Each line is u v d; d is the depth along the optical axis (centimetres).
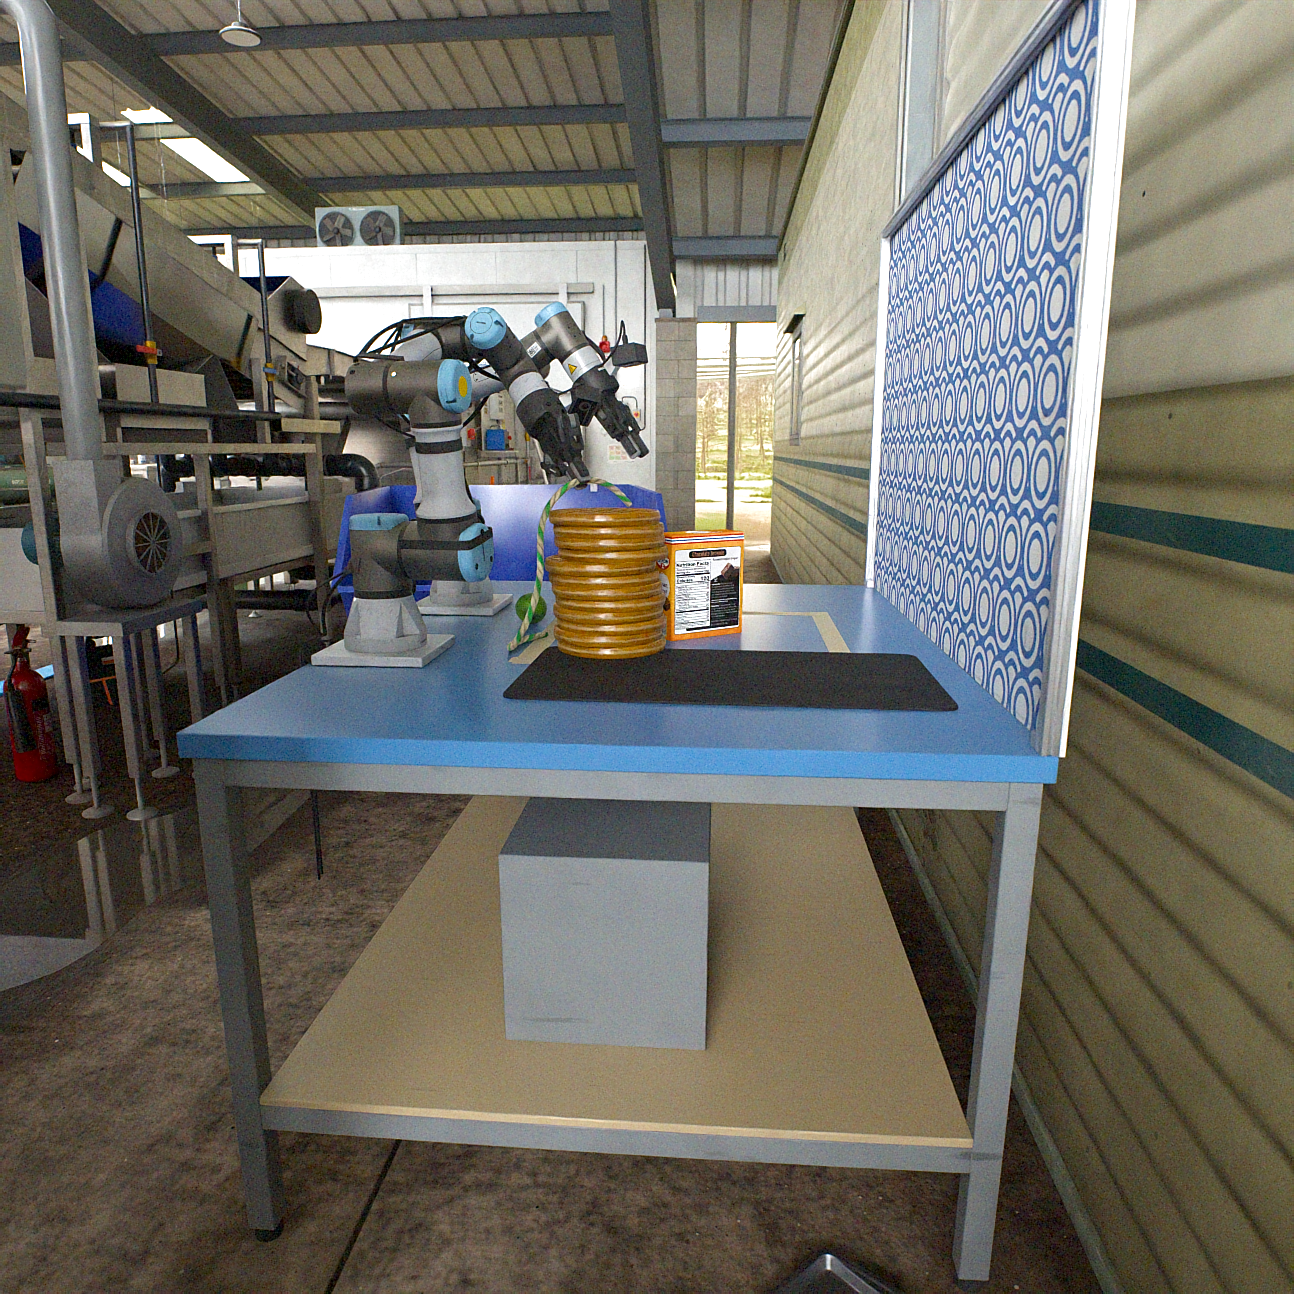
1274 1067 81.2
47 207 229.3
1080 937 125.5
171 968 185.9
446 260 1111.0
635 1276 116.5
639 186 750.0
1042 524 103.6
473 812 208.7
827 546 432.6
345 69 1076.0
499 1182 131.8
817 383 495.3
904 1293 111.9
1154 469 106.4
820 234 486.3
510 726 107.9
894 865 233.7
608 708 115.5
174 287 317.8
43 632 273.4
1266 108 84.6
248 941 113.2
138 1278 115.2
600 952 123.9
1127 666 113.2
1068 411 91.1
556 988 125.6
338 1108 115.4
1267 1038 83.0
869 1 327.8
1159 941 103.4
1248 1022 86.0
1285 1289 78.7
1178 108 100.8
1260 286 86.6
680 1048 126.1
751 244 961.6
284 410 562.9
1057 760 97.3
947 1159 109.9
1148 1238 102.7
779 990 140.0
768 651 146.3
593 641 139.9
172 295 317.9
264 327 371.7
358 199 1495.6
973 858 178.1
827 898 168.9
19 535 267.4
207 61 1053.9
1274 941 82.3
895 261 195.2
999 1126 108.4
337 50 1031.8
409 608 141.7
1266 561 83.8
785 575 698.6
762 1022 132.2
